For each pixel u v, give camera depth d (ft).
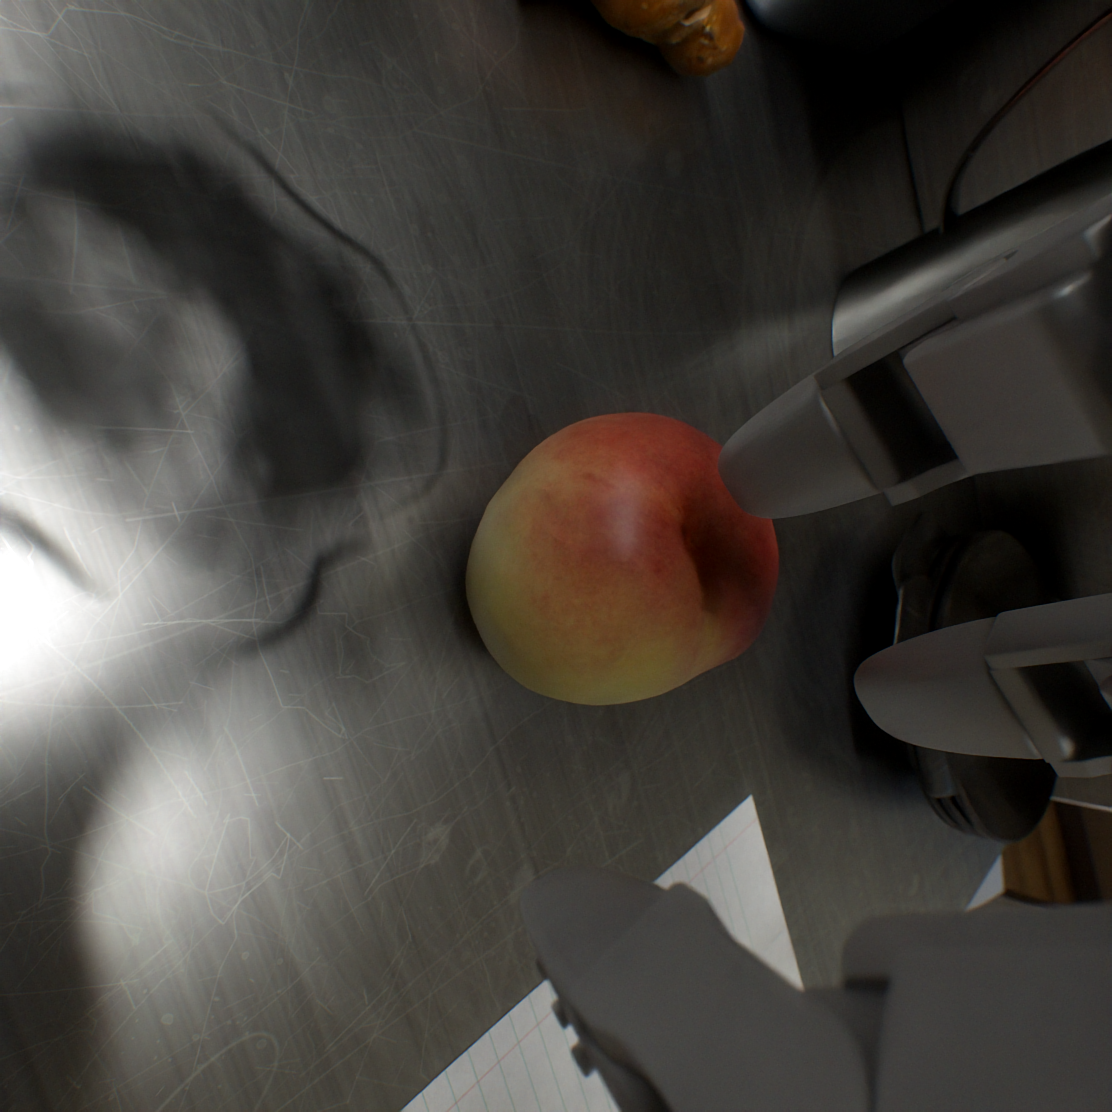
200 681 0.492
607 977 0.174
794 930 0.903
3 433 0.434
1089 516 1.232
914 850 1.116
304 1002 0.520
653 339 0.814
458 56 0.669
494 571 0.502
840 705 1.010
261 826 0.510
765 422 0.380
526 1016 0.639
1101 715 0.369
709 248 0.894
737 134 0.951
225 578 0.507
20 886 0.424
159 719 0.475
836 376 0.333
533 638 0.486
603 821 0.715
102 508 0.463
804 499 0.381
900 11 1.021
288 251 0.551
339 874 0.543
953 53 1.184
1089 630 0.325
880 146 1.217
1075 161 0.839
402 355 0.609
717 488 0.492
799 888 0.917
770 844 0.885
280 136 0.556
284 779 0.523
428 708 0.601
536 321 0.706
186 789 0.482
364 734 0.564
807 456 0.362
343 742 0.553
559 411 0.717
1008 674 0.353
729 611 0.504
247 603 0.515
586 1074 0.192
